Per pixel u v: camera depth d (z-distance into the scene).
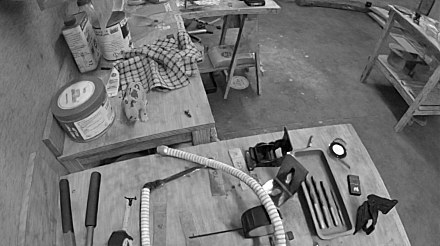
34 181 0.407
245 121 1.735
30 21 0.411
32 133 0.442
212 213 0.471
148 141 0.590
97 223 0.468
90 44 0.626
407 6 2.561
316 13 2.593
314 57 2.105
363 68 2.068
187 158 0.509
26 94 0.420
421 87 1.556
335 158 0.505
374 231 0.446
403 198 1.459
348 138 0.544
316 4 2.673
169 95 0.609
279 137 0.544
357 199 0.476
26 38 0.404
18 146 0.389
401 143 1.661
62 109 0.477
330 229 0.449
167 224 0.464
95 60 0.672
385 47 2.315
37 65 0.463
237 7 1.159
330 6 2.698
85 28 0.580
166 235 0.452
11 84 0.364
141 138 0.558
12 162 0.367
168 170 0.513
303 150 0.502
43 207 0.427
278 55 2.100
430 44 1.093
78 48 0.597
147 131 0.559
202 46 1.593
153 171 0.513
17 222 0.361
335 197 0.473
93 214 0.455
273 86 1.899
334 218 0.451
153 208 0.478
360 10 2.731
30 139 0.433
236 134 1.685
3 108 0.342
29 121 0.432
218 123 1.731
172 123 0.567
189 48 0.696
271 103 1.813
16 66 0.377
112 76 0.635
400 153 1.619
